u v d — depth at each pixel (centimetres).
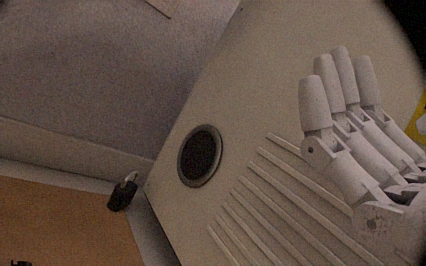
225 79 30.1
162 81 40.7
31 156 34.6
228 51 31.0
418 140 12.8
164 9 34.0
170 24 36.2
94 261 25.3
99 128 39.6
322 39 20.2
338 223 15.9
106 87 36.7
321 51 20.1
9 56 27.7
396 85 14.5
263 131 23.3
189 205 29.5
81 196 34.7
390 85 14.9
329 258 15.6
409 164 9.0
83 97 35.7
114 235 31.0
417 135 12.9
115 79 36.7
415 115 13.2
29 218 25.4
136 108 41.0
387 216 6.7
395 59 14.7
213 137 28.4
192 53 40.7
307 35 21.6
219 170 26.9
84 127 38.2
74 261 23.8
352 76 11.0
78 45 31.5
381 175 8.6
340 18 19.0
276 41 24.7
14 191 27.6
